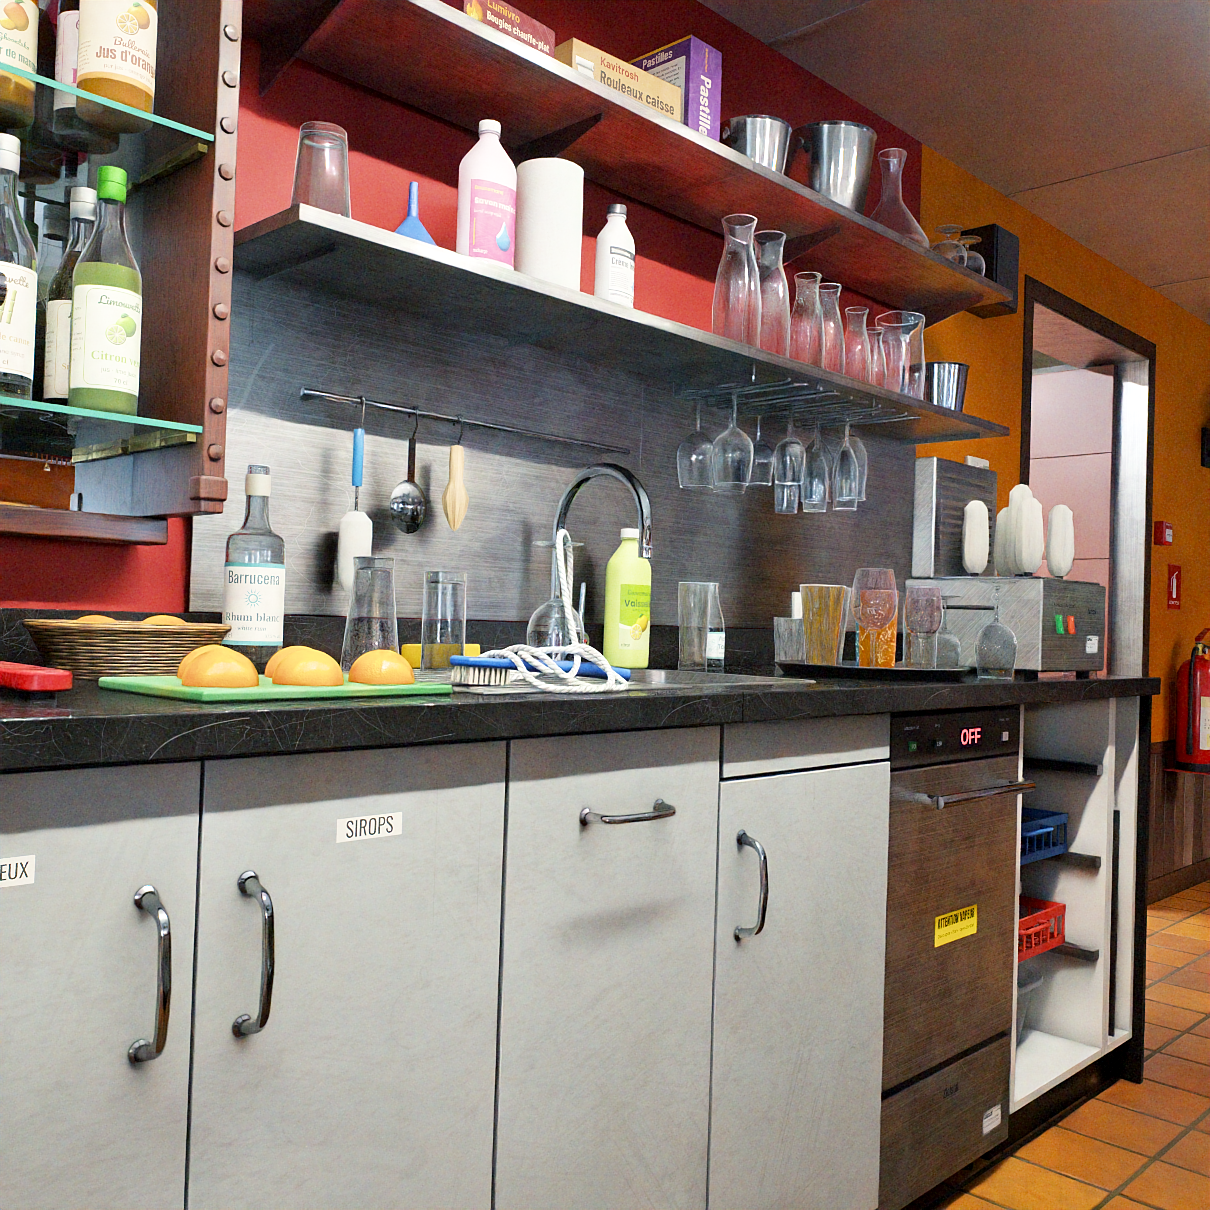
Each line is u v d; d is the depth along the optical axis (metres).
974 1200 2.040
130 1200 0.955
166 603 1.611
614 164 2.091
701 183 2.168
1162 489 4.408
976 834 2.043
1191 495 4.644
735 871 1.531
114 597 1.560
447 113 1.901
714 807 1.498
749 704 1.520
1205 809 4.798
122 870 0.948
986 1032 2.077
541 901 1.282
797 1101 1.638
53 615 1.465
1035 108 2.865
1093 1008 2.498
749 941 1.555
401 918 1.147
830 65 2.679
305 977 1.070
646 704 1.376
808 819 1.651
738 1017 1.539
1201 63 2.614
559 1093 1.304
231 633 1.538
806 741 1.649
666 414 2.325
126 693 1.148
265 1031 1.042
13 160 1.288
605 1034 1.357
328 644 1.752
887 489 2.933
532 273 1.851
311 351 1.745
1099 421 4.360
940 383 2.777
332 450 1.772
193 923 0.992
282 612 1.574
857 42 2.570
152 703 1.040
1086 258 3.874
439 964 1.181
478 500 1.979
